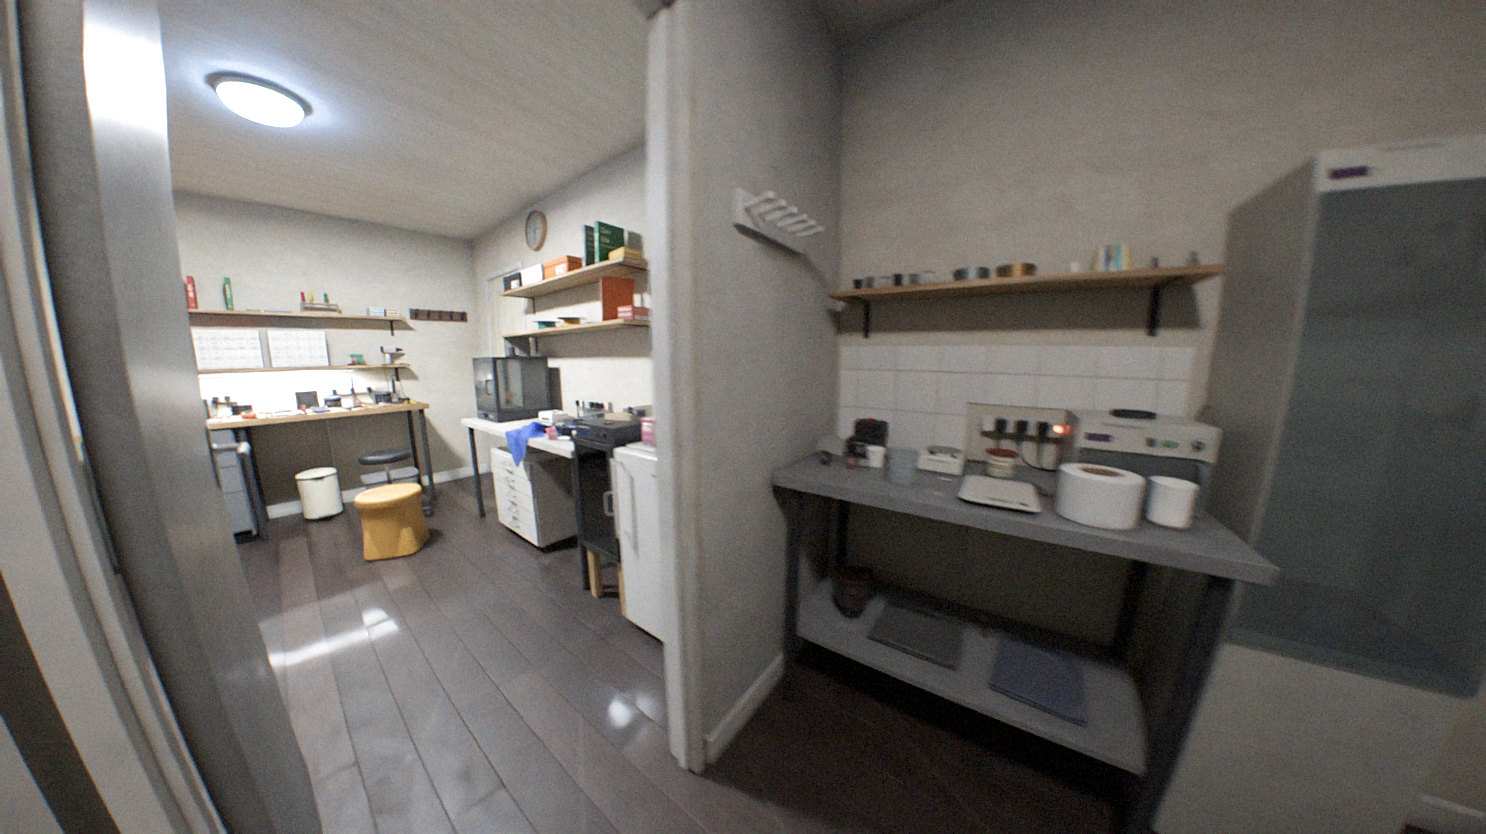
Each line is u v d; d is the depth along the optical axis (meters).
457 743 1.089
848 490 1.029
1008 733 1.119
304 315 2.617
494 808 0.916
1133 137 0.935
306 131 1.700
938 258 1.290
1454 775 0.661
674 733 1.072
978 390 1.267
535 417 2.745
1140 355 0.995
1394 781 0.554
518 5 1.146
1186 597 0.889
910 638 1.184
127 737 0.274
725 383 0.975
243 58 1.213
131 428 0.326
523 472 2.267
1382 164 0.509
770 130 1.033
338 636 1.506
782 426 1.238
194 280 2.229
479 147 2.004
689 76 0.769
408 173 2.226
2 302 0.224
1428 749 0.526
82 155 0.281
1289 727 0.652
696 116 0.808
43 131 0.261
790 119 1.114
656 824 0.902
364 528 2.126
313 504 2.627
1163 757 0.685
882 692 1.314
